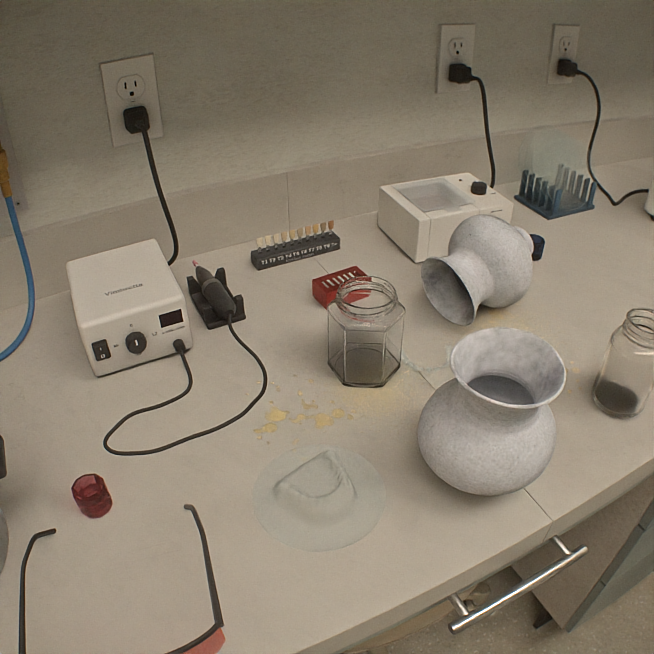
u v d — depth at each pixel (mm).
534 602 1265
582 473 526
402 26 788
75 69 629
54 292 766
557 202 913
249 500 511
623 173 1110
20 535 470
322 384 629
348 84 809
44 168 681
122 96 671
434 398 494
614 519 893
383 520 494
